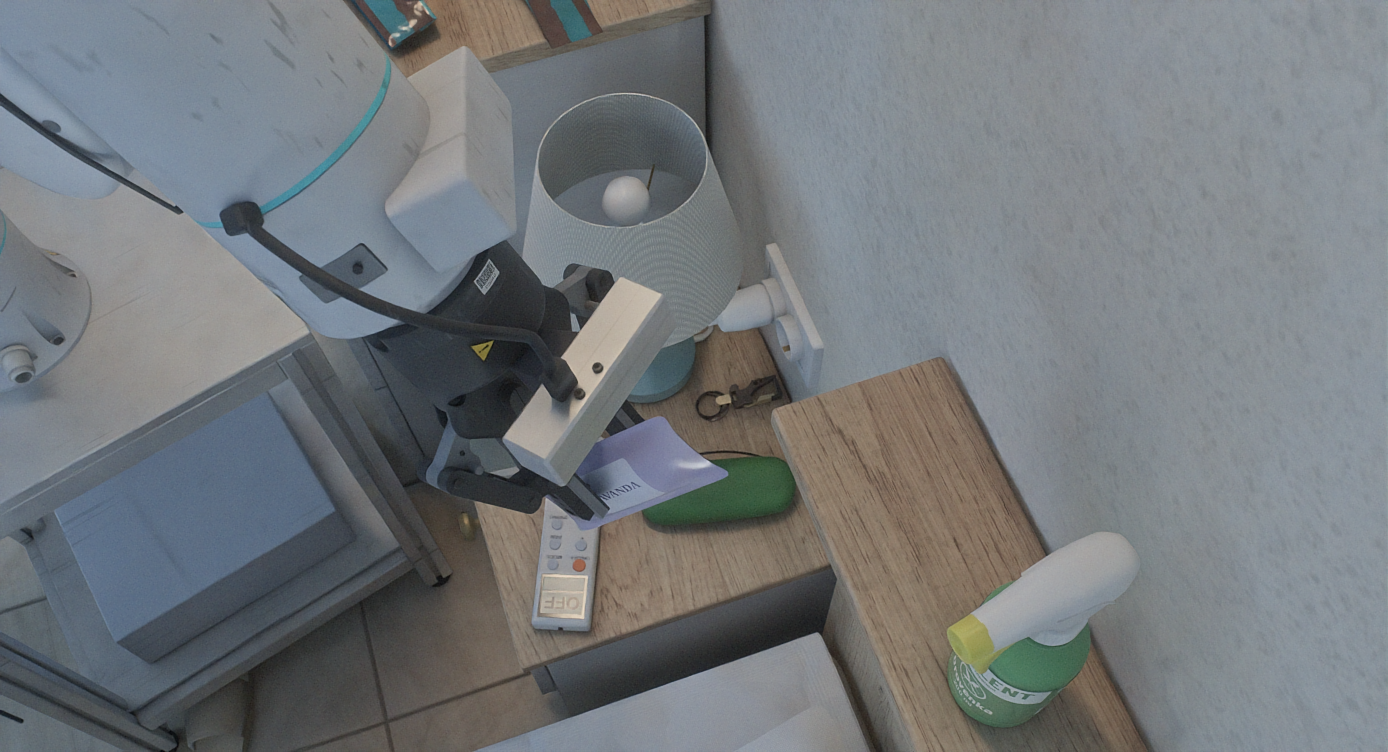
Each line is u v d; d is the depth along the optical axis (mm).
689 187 1325
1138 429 568
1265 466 477
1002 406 721
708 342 1308
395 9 1042
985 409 749
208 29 384
